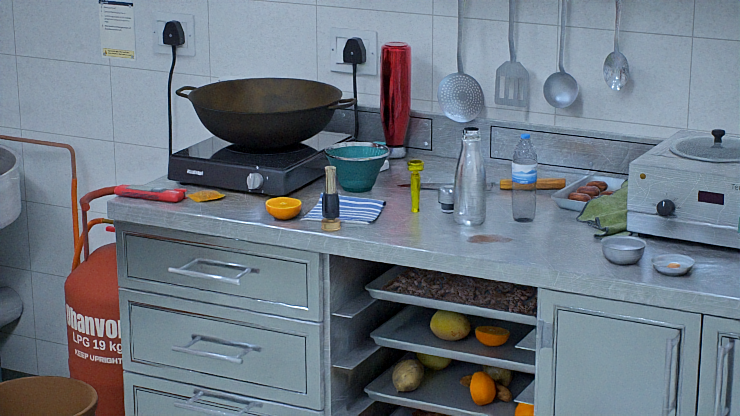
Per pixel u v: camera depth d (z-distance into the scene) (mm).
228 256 3247
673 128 3423
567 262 2945
